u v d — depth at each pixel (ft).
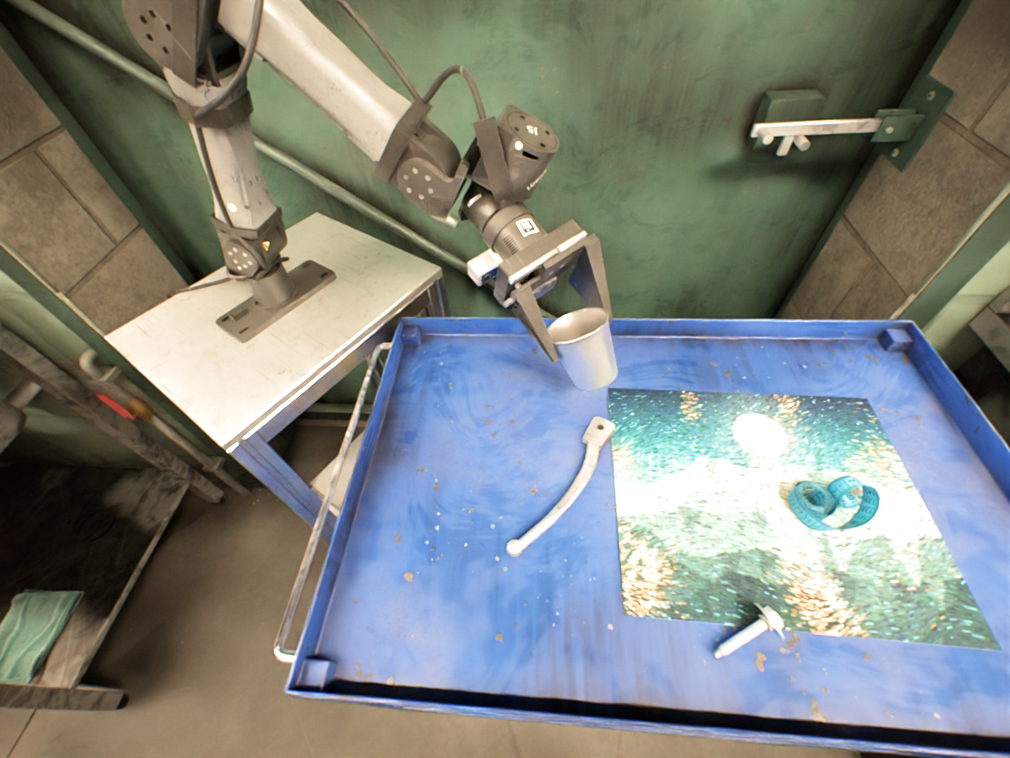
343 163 2.804
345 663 1.332
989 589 1.356
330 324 2.191
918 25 2.086
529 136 1.350
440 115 2.519
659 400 1.864
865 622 1.311
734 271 3.238
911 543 1.444
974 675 1.225
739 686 1.240
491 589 1.440
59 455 4.349
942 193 1.985
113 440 3.996
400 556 1.525
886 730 1.163
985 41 1.803
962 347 2.358
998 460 1.557
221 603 3.897
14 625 3.277
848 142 2.507
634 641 1.324
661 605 1.371
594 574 1.451
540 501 1.622
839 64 2.206
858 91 2.289
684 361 2.006
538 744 3.163
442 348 2.149
